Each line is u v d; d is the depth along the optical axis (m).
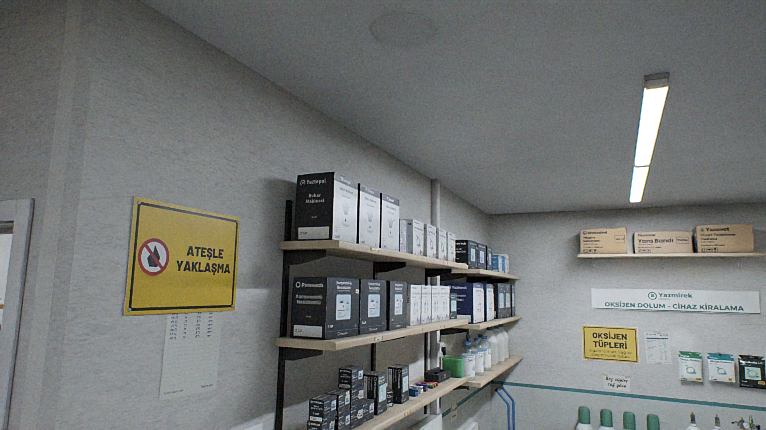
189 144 1.463
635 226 4.370
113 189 1.236
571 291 4.517
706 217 4.158
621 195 3.840
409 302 2.488
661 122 2.195
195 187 1.477
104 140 1.219
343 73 1.754
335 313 1.778
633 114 2.103
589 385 4.357
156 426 1.322
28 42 1.326
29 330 1.167
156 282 1.333
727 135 2.358
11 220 1.234
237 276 1.625
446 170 3.145
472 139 2.490
